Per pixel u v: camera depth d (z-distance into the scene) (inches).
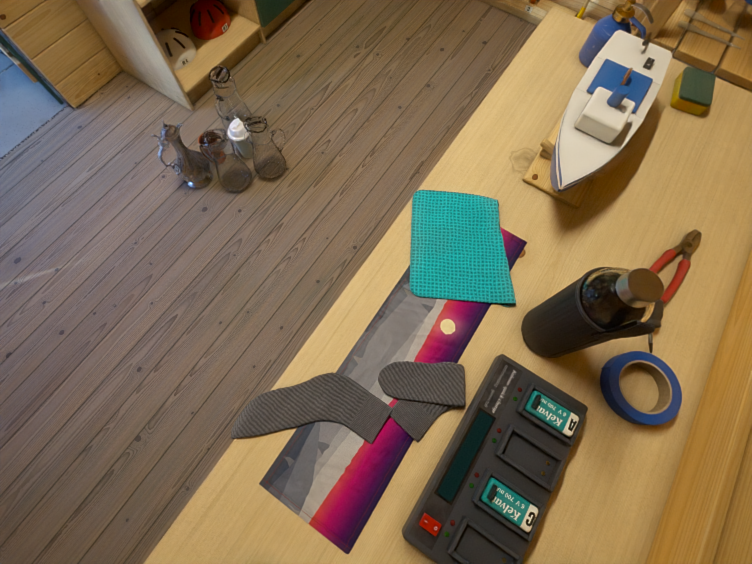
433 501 20.68
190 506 21.59
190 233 66.94
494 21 87.43
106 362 58.90
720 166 30.66
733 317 25.60
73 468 53.71
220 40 77.63
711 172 30.44
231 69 80.62
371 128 75.89
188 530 21.18
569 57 34.58
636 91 27.42
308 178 71.46
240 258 65.47
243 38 77.96
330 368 24.44
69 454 54.32
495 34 85.95
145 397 57.23
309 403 23.44
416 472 22.43
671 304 26.44
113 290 62.99
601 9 82.30
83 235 66.38
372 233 67.69
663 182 30.01
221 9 76.37
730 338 24.76
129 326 60.95
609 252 27.76
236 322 61.53
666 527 21.08
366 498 21.88
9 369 58.24
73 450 54.51
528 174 29.53
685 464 22.33
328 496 21.87
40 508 51.93
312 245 66.62
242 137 66.82
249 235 67.05
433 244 27.54
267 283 63.98
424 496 20.87
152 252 65.53
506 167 30.20
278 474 22.22
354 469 22.39
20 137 73.44
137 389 57.60
